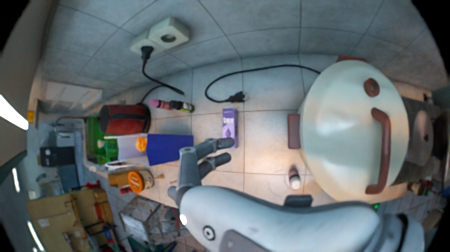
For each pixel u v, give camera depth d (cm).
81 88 51.2
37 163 216.8
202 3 21.6
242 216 5.5
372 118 14.8
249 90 47.5
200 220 6.5
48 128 285.8
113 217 254.5
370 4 8.5
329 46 31.0
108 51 32.1
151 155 37.7
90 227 212.8
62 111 88.5
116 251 110.9
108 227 239.8
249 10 23.7
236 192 7.0
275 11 22.8
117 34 25.9
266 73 45.0
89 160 110.5
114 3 15.2
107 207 247.3
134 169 71.8
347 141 17.2
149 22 25.1
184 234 119.4
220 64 51.3
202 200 6.9
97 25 19.3
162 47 33.2
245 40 36.4
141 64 46.5
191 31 31.7
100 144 76.2
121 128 53.4
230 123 46.3
